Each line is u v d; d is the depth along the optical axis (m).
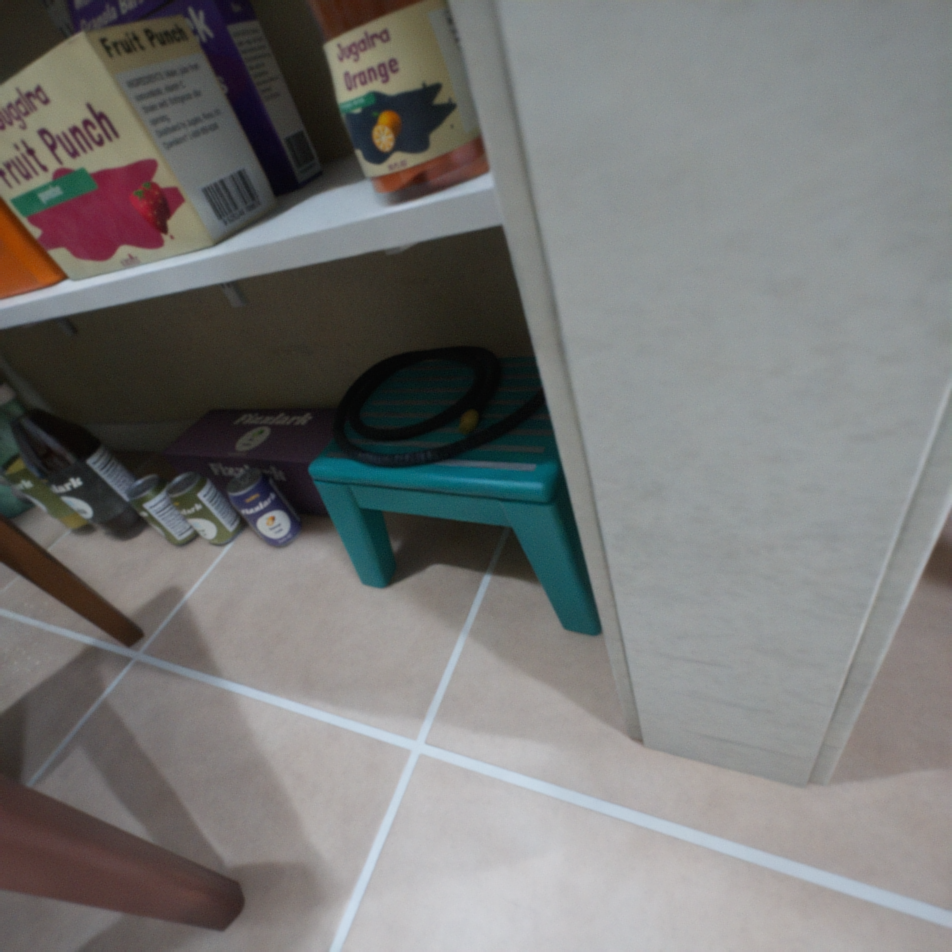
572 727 0.481
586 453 0.231
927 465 0.184
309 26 0.492
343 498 0.572
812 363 0.168
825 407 0.177
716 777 0.419
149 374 1.013
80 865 0.328
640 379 0.194
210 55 0.401
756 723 0.349
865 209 0.135
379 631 0.630
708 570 0.257
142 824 0.538
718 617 0.281
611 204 0.155
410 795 0.479
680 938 0.357
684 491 0.226
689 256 0.158
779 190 0.139
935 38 0.110
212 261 0.348
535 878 0.406
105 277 0.419
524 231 0.175
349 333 0.751
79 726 0.664
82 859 0.329
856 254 0.143
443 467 0.490
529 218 0.172
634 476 0.230
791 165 0.134
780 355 0.170
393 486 0.518
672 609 0.291
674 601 0.285
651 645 0.326
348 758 0.524
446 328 0.684
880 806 0.376
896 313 0.149
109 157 0.343
